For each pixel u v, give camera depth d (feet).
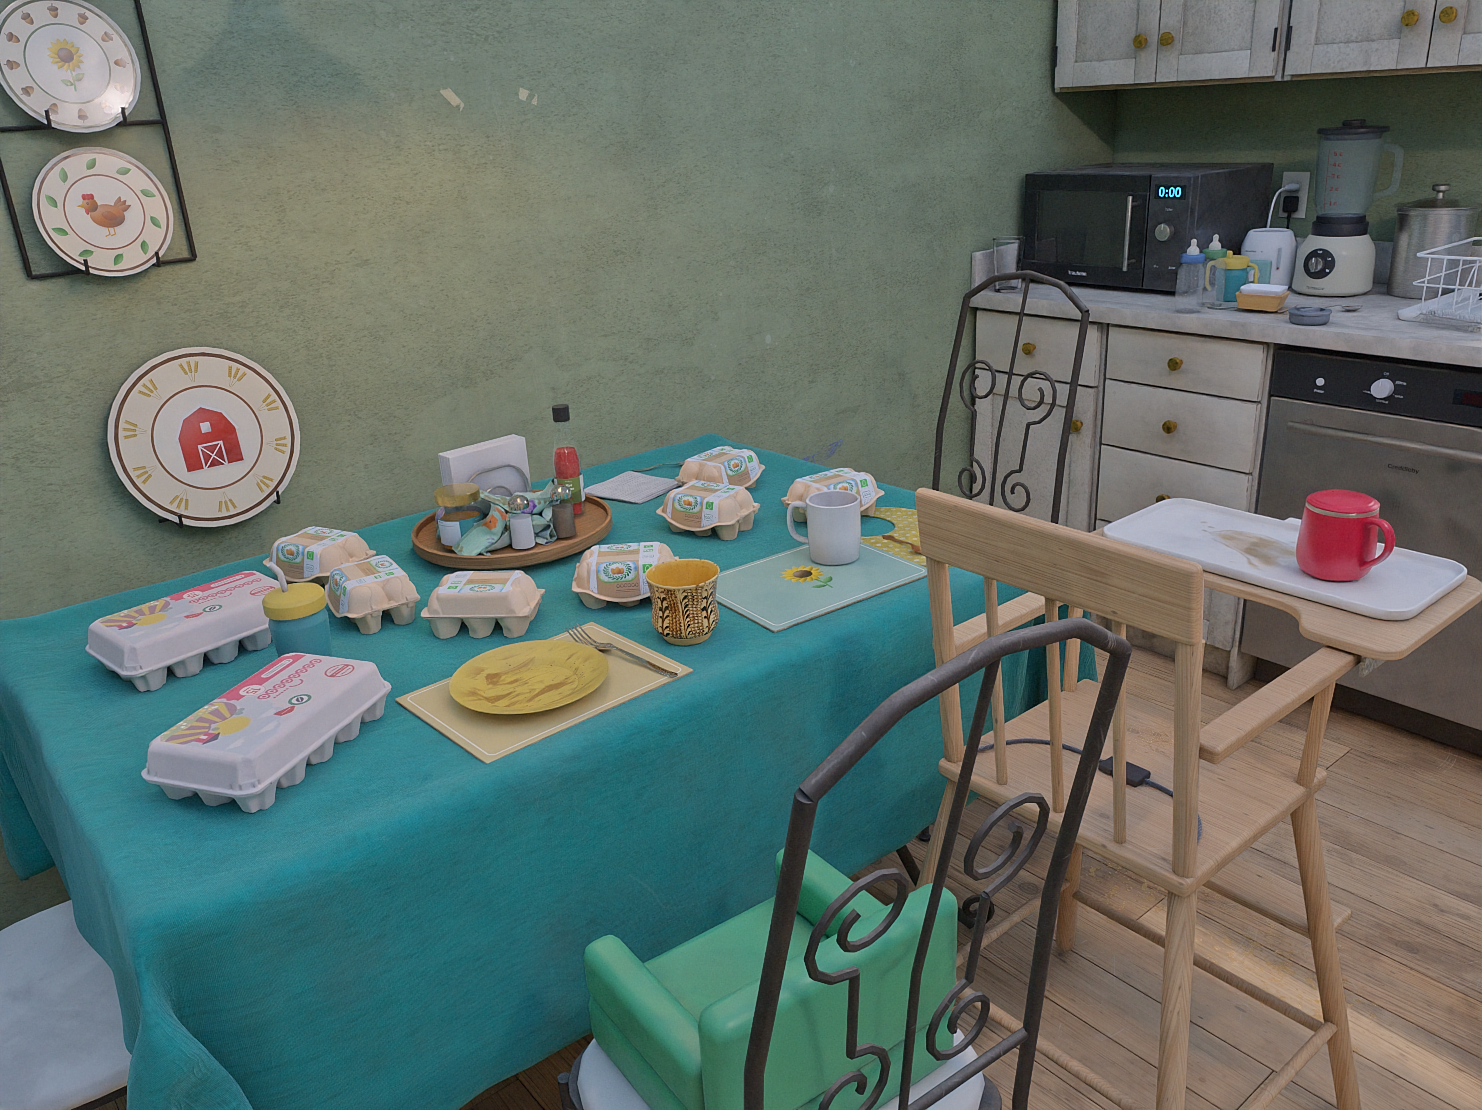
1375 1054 5.828
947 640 4.653
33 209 5.542
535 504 6.226
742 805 4.819
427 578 5.905
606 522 6.168
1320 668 4.359
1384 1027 5.988
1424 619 4.564
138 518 6.279
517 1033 4.338
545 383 7.685
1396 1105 5.535
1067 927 6.452
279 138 6.247
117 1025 4.372
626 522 6.547
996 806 8.010
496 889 4.107
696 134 7.947
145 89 5.790
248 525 6.668
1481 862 7.180
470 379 7.329
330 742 4.233
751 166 8.316
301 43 6.197
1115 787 4.235
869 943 2.947
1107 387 9.398
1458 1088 5.609
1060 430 9.907
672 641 5.003
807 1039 3.460
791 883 2.535
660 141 7.778
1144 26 9.319
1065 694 5.425
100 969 4.678
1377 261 9.406
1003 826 7.788
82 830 3.904
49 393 5.859
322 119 6.363
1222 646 9.233
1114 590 3.826
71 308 5.826
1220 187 9.235
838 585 5.491
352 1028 3.879
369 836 3.746
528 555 5.800
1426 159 8.988
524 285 7.403
